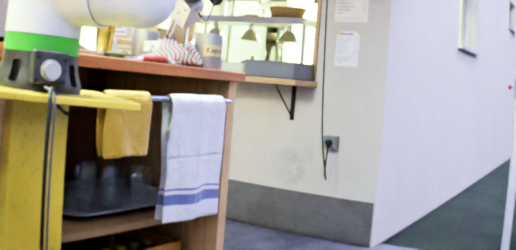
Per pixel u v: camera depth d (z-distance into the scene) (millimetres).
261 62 3562
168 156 1520
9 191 924
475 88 6013
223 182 1885
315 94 3694
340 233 3458
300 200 3611
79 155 2065
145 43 1998
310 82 3598
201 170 1626
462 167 5596
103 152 1312
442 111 4757
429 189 4495
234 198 3824
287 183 3683
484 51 6428
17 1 972
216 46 1883
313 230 3539
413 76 3992
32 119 958
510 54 8426
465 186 5790
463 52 5420
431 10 4373
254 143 3834
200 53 1872
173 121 1530
